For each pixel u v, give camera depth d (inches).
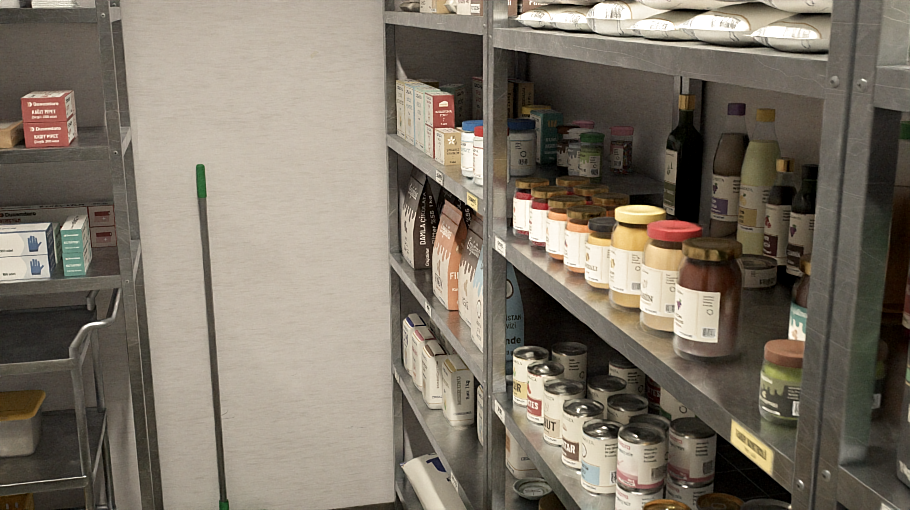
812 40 40.41
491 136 80.23
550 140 100.83
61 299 122.95
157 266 124.71
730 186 73.50
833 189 37.09
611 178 93.46
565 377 82.55
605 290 65.05
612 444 66.62
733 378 49.95
